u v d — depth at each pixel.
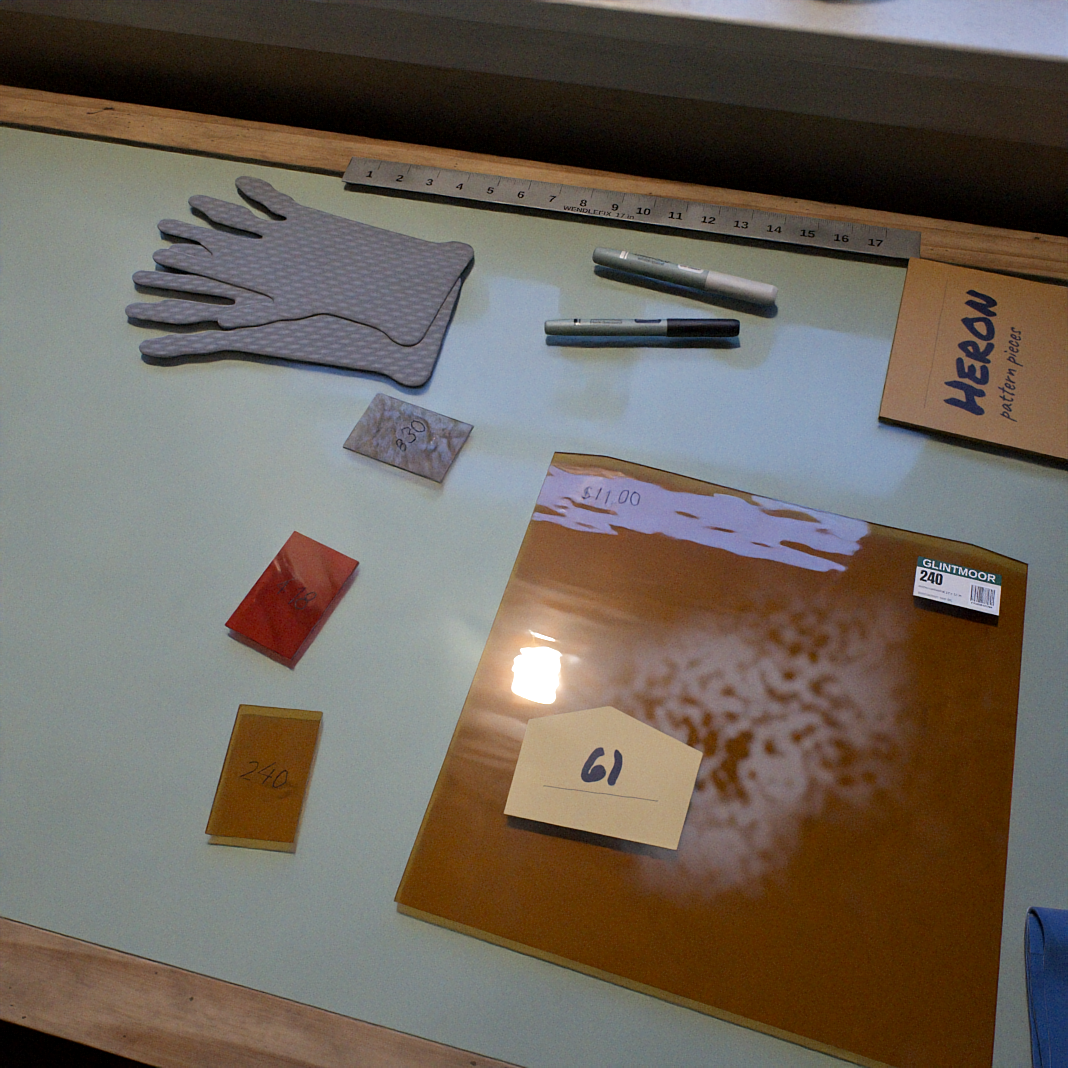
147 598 0.585
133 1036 0.462
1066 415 0.612
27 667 0.566
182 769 0.532
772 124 0.710
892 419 0.616
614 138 0.756
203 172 0.770
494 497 0.611
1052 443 0.602
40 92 0.815
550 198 0.727
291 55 0.762
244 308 0.679
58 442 0.645
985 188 0.713
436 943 0.484
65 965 0.479
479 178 0.740
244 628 0.562
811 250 0.704
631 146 0.759
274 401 0.655
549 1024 0.464
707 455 0.620
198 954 0.486
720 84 0.676
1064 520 0.588
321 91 0.787
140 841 0.514
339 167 0.756
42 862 0.511
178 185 0.763
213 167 0.772
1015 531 0.585
